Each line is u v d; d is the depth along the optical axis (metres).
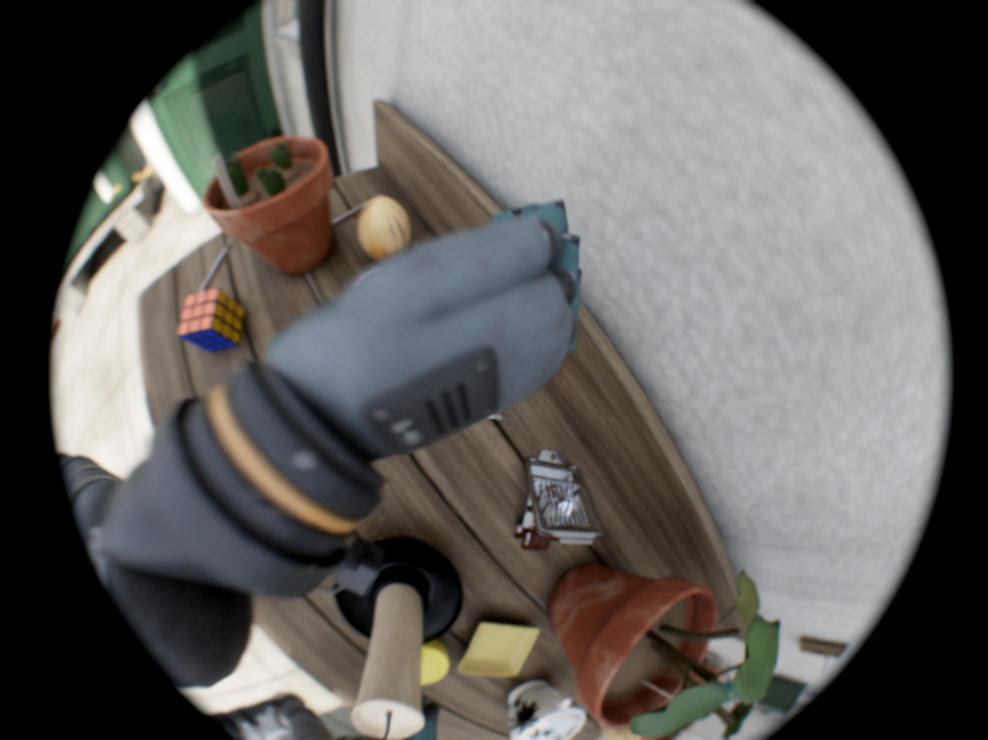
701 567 0.246
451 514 0.259
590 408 0.282
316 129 0.386
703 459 0.208
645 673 0.143
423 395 0.060
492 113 0.170
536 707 0.158
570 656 0.167
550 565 0.275
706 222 0.113
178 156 0.460
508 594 0.250
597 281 0.210
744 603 0.126
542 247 0.062
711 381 0.167
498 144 0.191
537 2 0.066
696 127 0.081
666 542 0.293
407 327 0.055
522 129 0.164
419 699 0.073
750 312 0.119
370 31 0.153
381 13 0.119
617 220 0.161
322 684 0.139
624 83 0.089
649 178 0.123
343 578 0.097
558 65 0.103
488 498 0.277
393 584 0.179
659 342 0.192
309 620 0.171
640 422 0.226
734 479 0.183
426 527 0.247
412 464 0.262
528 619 0.246
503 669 0.204
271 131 0.856
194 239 0.837
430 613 0.195
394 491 0.248
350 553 0.096
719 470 0.196
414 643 0.117
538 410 0.326
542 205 0.084
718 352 0.151
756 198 0.081
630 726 0.062
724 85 0.052
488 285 0.061
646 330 0.197
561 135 0.146
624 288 0.192
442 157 0.229
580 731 0.188
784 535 0.143
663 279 0.160
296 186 0.155
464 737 0.154
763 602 0.183
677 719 0.055
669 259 0.147
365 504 0.052
